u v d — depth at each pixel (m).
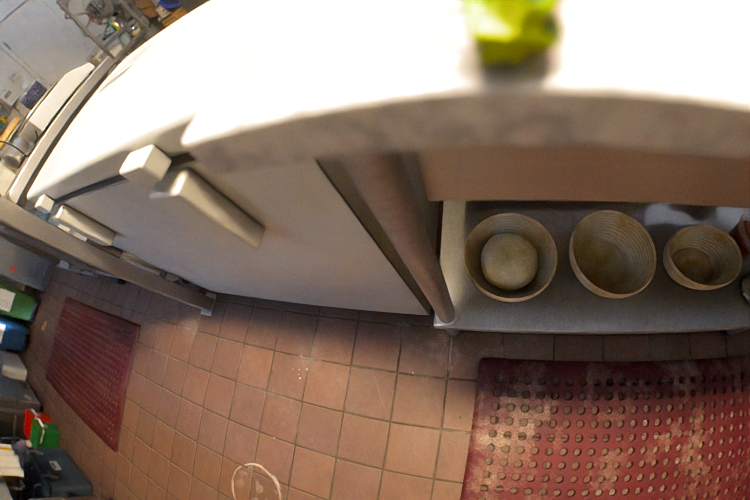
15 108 1.746
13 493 0.672
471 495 0.674
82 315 1.564
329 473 0.812
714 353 0.604
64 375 1.394
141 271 0.893
